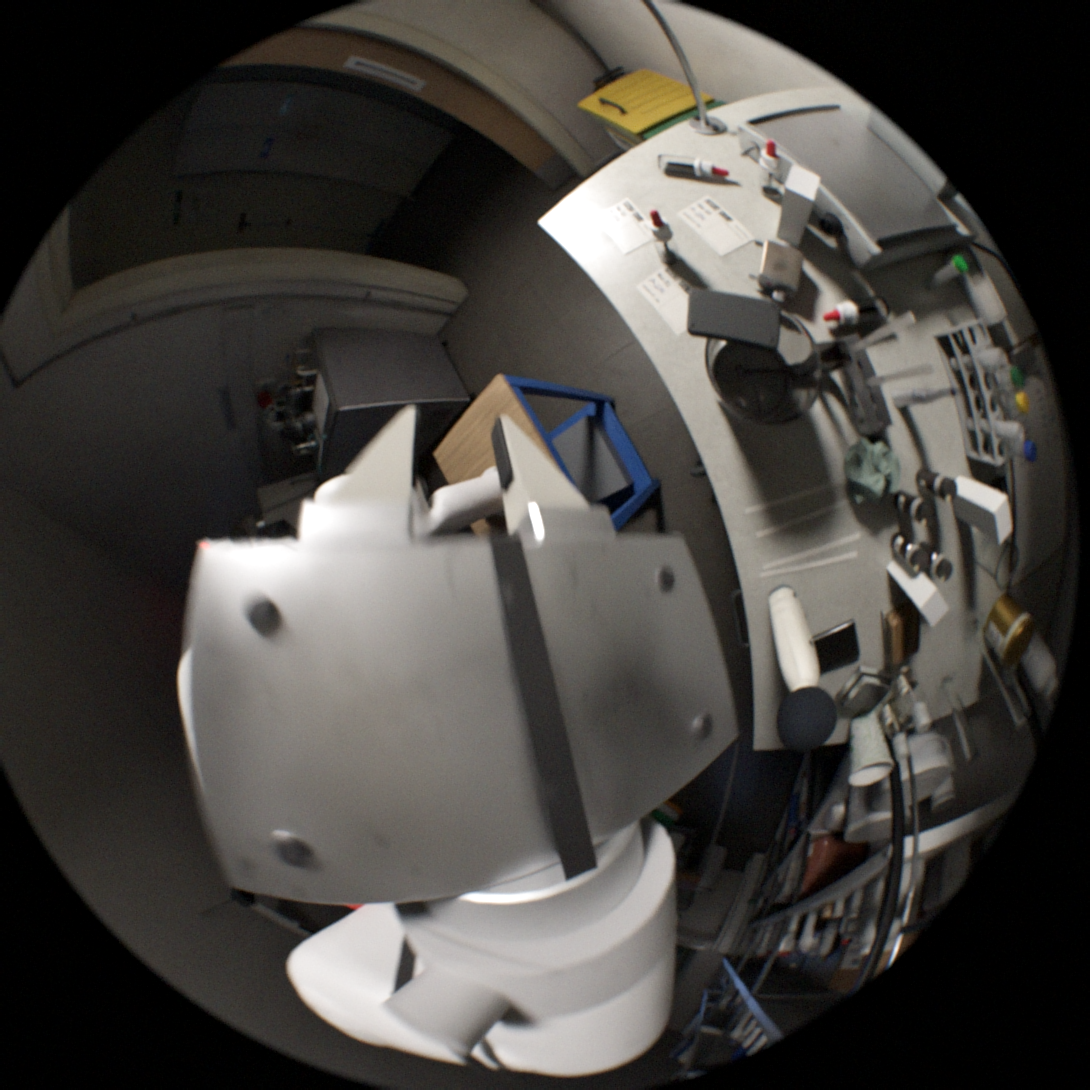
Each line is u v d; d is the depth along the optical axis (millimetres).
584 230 215
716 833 717
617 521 664
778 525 234
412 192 964
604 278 242
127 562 872
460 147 624
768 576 258
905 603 113
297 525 1664
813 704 107
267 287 545
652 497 1151
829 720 91
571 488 92
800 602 234
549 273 954
